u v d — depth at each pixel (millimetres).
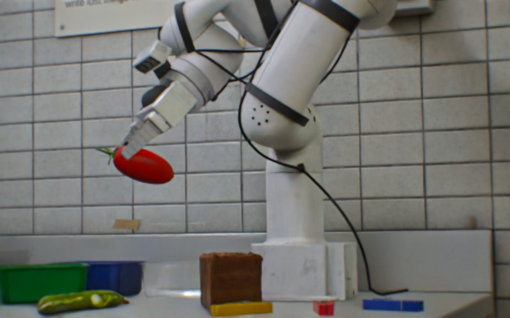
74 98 1740
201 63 1413
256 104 1288
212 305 1139
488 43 1482
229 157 1625
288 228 1361
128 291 1502
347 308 1210
